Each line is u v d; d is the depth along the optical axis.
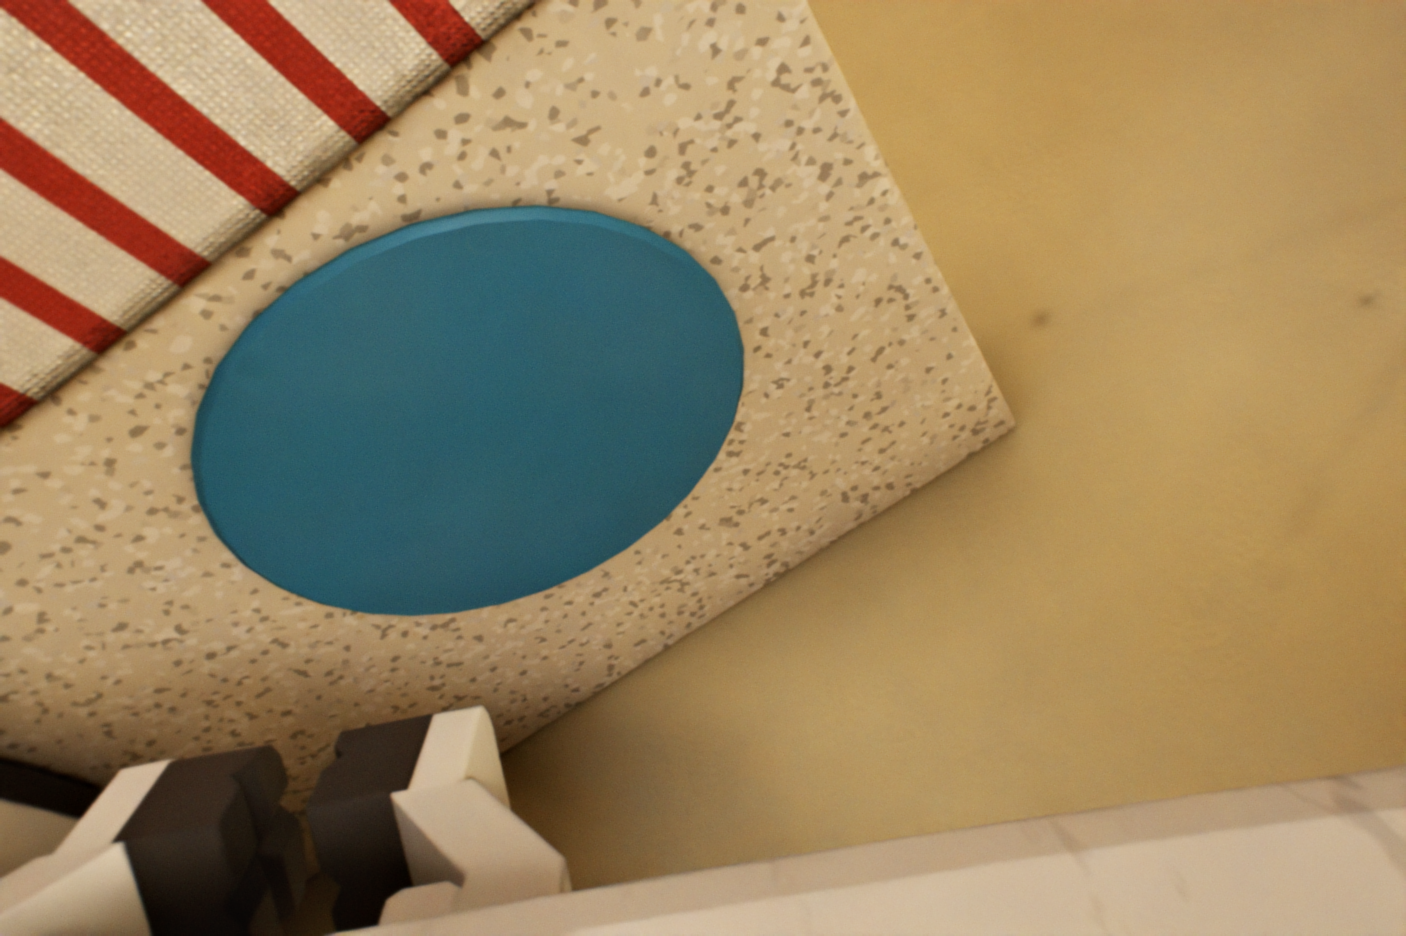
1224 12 0.379
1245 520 0.303
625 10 0.208
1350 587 0.286
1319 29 0.361
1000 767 0.301
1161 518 0.312
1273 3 0.373
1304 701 0.279
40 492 0.236
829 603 0.343
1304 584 0.290
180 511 0.252
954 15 0.431
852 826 0.310
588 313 0.247
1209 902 0.069
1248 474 0.308
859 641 0.333
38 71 0.179
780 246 0.259
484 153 0.217
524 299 0.239
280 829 0.129
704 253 0.253
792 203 0.252
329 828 0.113
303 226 0.215
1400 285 0.314
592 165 0.227
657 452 0.286
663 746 0.345
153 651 0.279
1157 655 0.297
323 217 0.215
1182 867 0.072
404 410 0.248
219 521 0.252
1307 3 0.367
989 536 0.331
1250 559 0.298
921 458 0.334
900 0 0.447
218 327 0.224
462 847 0.100
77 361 0.214
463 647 0.320
